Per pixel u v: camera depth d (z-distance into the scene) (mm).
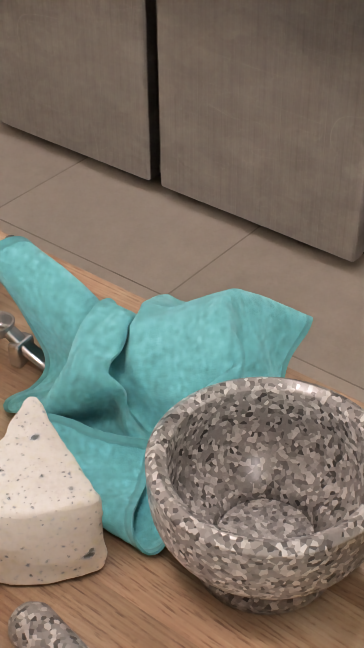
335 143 2323
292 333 773
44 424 679
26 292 764
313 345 2292
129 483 714
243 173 2546
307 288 2461
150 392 734
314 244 2513
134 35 2548
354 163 2317
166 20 2459
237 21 2327
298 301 2420
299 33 2237
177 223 2692
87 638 629
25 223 2701
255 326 741
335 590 655
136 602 649
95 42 2646
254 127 2451
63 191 2827
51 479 640
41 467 649
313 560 569
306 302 2417
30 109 2944
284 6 2227
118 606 647
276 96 2363
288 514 679
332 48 2203
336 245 2470
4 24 2834
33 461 652
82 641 601
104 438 737
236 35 2349
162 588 658
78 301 753
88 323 745
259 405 679
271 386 672
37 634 598
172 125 2619
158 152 2763
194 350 711
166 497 594
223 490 680
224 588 596
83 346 736
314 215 2467
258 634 630
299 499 680
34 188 2841
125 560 676
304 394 667
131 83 2637
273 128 2415
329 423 667
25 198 2800
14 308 893
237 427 687
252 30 2313
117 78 2660
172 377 720
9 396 804
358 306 2403
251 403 678
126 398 732
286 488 685
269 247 2600
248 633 630
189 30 2429
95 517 637
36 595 654
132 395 746
